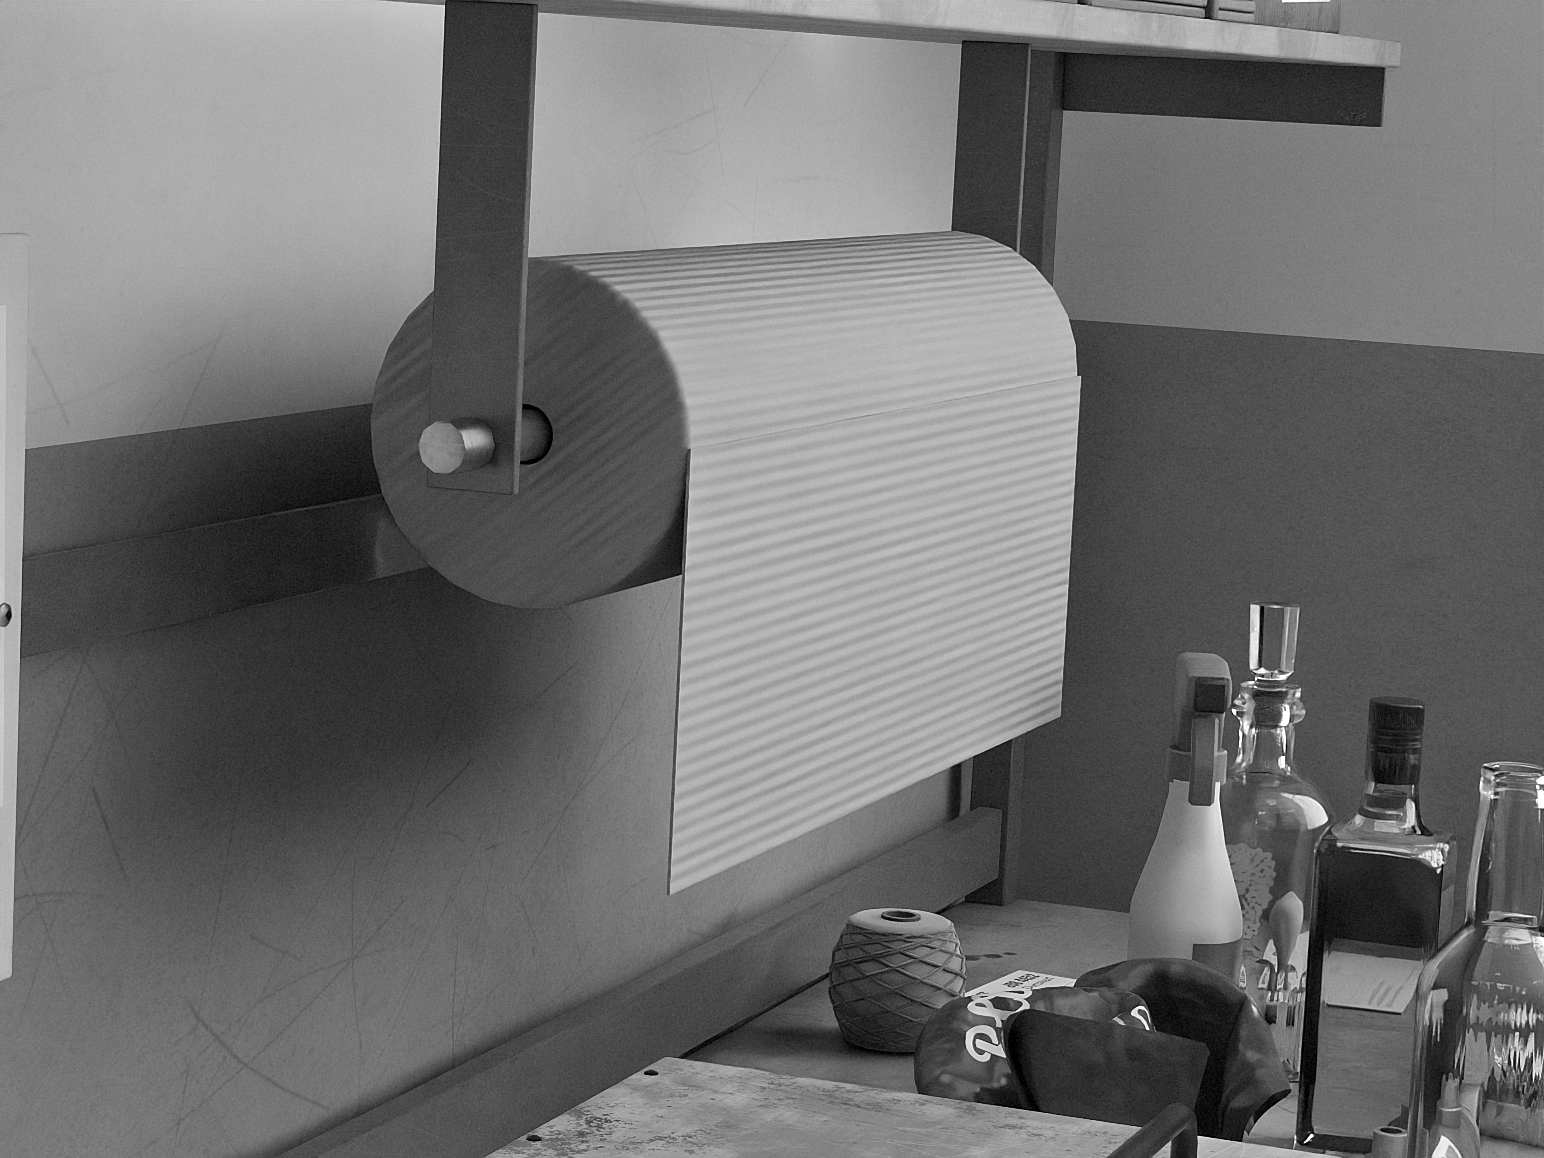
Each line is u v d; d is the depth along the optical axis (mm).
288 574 1767
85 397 1633
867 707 1870
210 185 1714
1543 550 2719
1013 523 2059
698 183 2234
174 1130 1764
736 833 1722
